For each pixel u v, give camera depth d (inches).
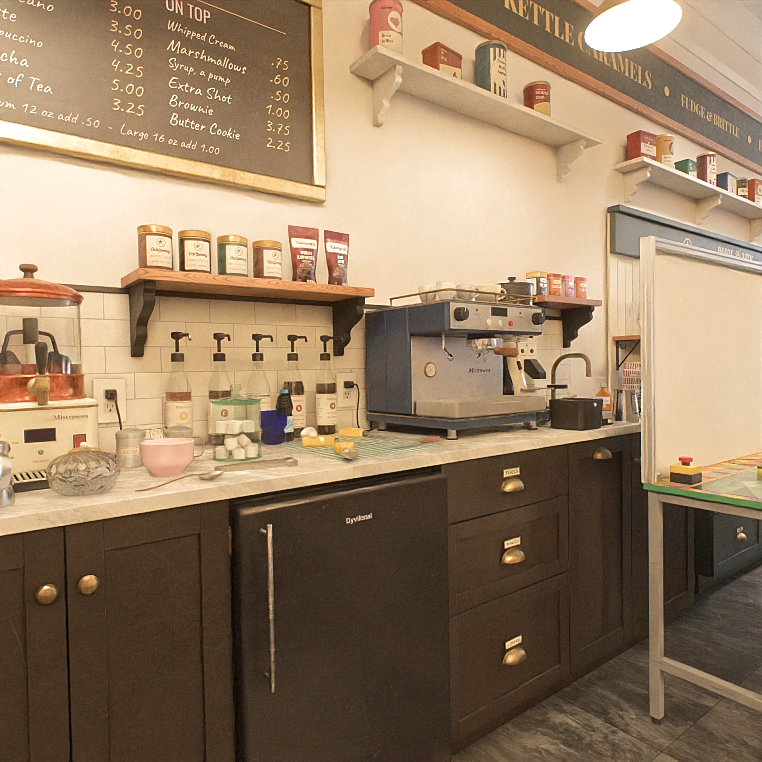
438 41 92.08
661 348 72.38
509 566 67.07
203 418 68.53
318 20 76.70
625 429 80.59
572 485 74.17
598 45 76.69
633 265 127.41
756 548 119.07
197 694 44.33
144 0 63.68
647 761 63.48
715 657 85.51
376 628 52.77
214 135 68.73
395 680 54.22
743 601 105.22
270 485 46.81
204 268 62.87
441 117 92.62
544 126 101.16
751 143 168.76
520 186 104.98
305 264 71.85
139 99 63.44
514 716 71.63
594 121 119.57
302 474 48.64
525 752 65.30
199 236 62.41
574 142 108.24
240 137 70.76
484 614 64.02
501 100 91.31
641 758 63.98
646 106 129.97
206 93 68.08
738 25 159.25
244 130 71.08
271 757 46.29
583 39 115.63
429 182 91.13
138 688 41.64
